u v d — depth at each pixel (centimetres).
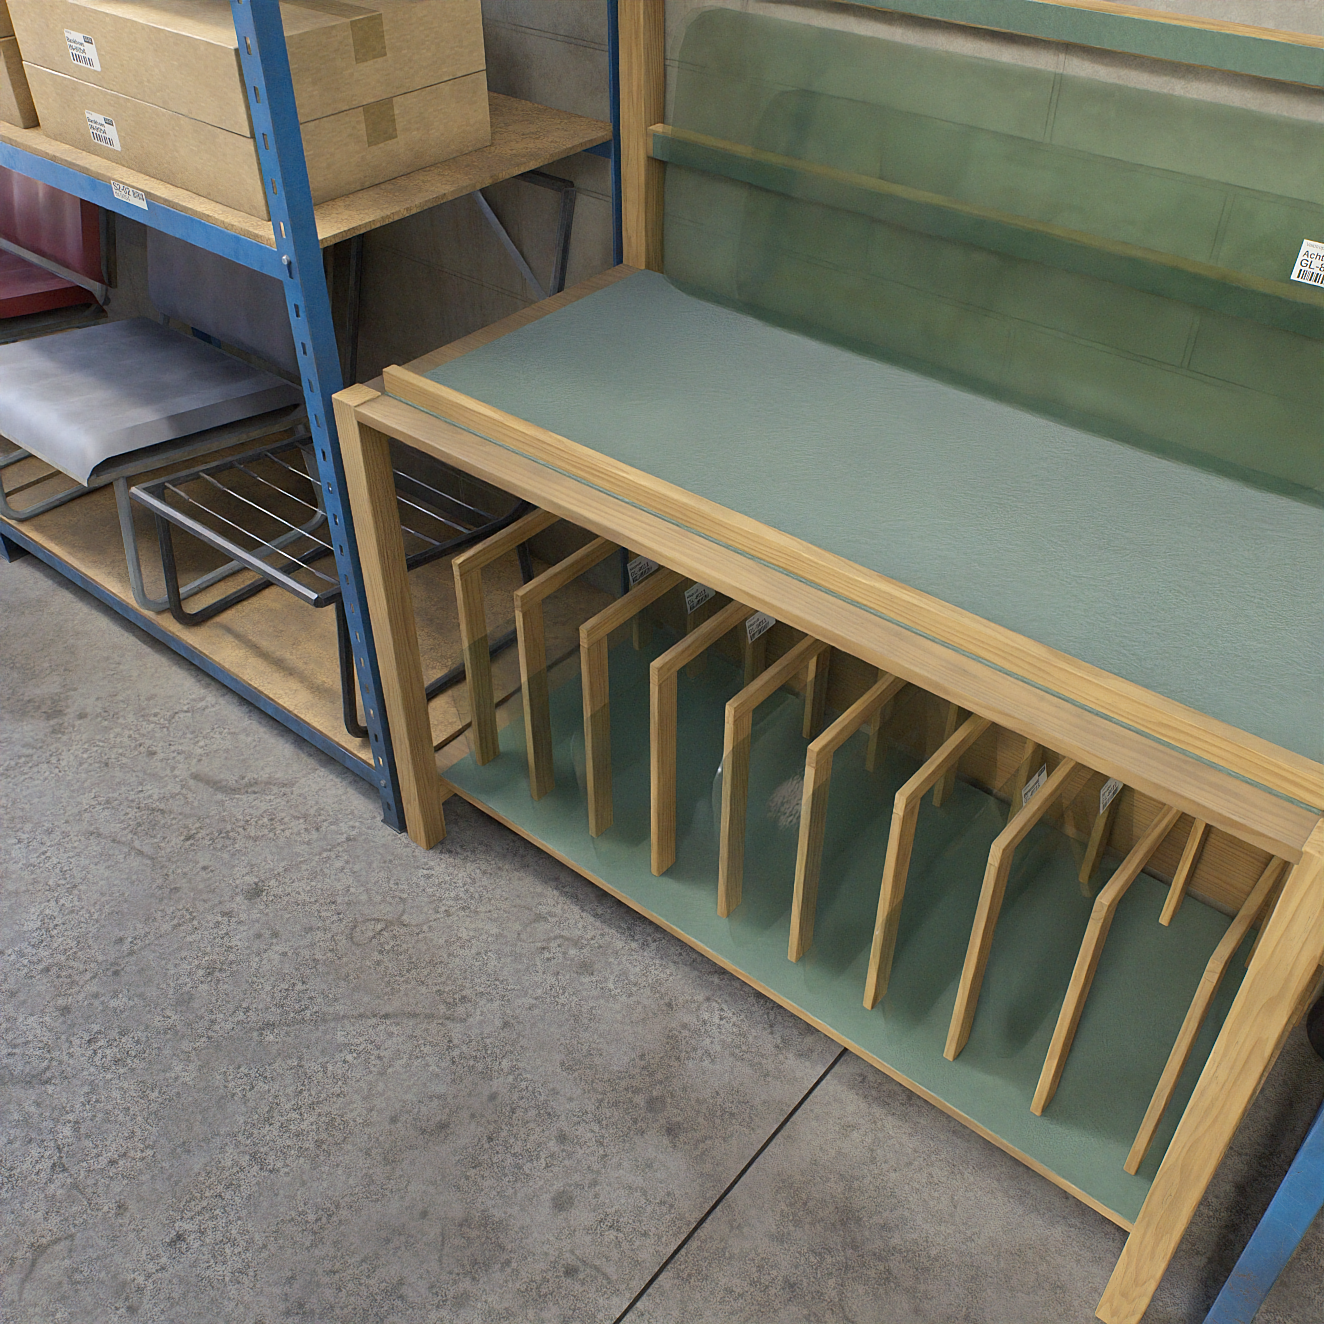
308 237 154.0
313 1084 178.5
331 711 220.2
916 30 155.5
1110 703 115.5
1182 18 132.5
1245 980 114.5
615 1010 187.8
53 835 214.6
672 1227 162.7
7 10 180.7
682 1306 155.2
